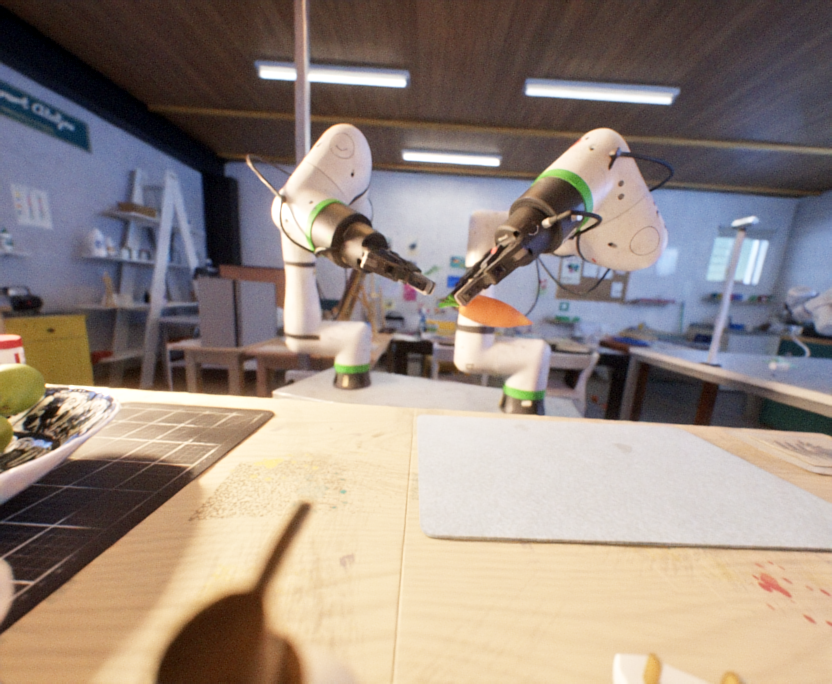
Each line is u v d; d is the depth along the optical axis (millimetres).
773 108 2417
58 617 196
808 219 4085
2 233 2062
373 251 437
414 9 1773
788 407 2746
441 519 298
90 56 2325
